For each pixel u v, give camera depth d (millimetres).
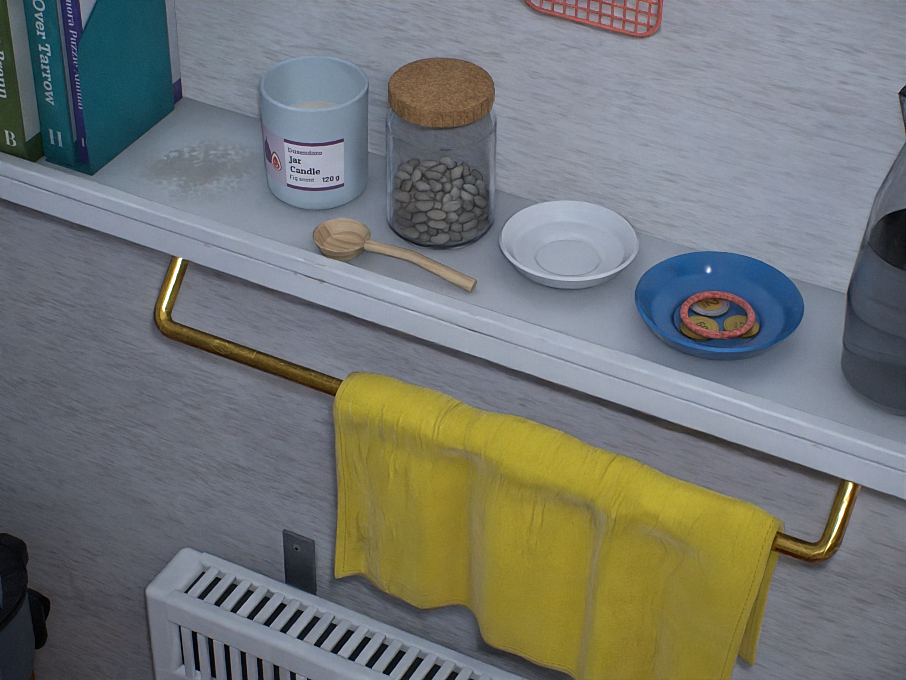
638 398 1213
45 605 1826
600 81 1285
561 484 1224
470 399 1499
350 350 1531
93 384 1705
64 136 1375
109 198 1340
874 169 1224
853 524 1387
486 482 1263
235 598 1665
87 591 1880
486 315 1241
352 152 1332
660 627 1269
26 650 1743
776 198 1269
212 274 1559
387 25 1342
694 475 1433
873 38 1175
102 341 1668
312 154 1319
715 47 1230
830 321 1259
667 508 1198
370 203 1359
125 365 1670
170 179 1378
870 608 1423
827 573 1424
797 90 1219
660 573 1243
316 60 1354
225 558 1751
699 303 1259
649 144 1293
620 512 1212
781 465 1389
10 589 1712
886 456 1146
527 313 1263
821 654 1470
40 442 1787
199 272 1564
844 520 1173
